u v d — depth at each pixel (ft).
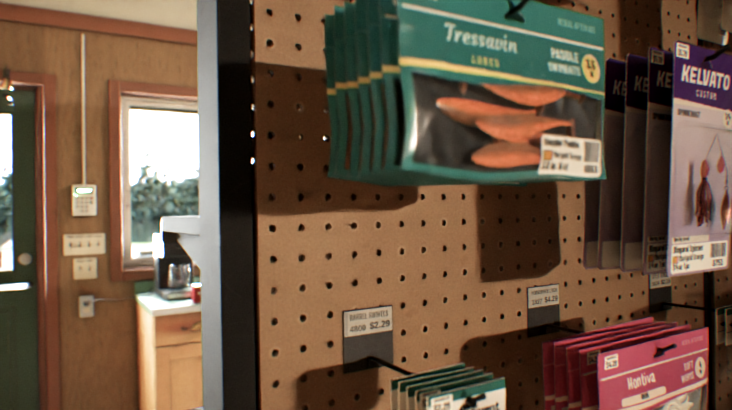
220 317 1.408
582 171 1.179
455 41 0.999
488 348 1.845
